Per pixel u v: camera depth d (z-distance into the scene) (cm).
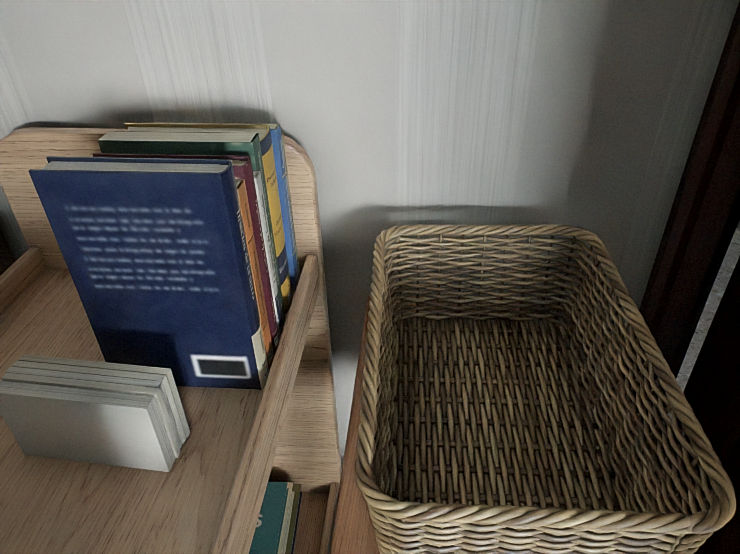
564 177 62.8
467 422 53.3
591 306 56.7
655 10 52.8
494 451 50.4
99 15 57.4
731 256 166.9
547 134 60.2
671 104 57.4
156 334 49.8
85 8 57.1
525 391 56.3
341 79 58.8
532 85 57.5
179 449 47.0
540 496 46.7
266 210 52.1
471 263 62.1
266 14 55.9
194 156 46.8
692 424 38.3
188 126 54.2
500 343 61.8
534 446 50.9
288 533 84.3
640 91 56.9
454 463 49.4
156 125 54.4
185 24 57.1
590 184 63.0
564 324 63.3
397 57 57.0
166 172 40.7
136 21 57.4
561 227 59.4
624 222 65.3
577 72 56.4
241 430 49.0
